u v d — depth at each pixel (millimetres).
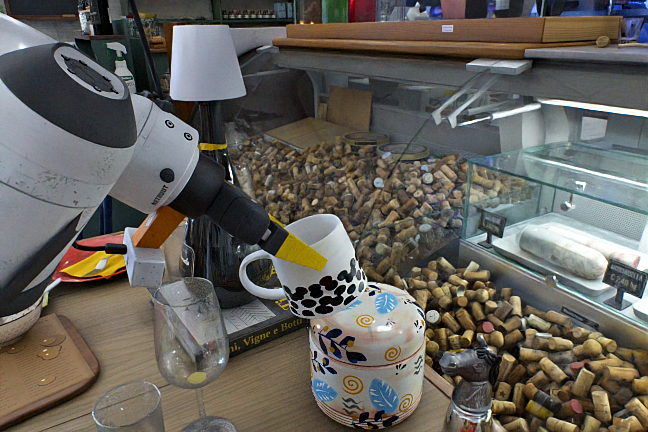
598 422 770
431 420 593
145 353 727
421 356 572
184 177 405
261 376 674
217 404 625
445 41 1312
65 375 667
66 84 269
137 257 399
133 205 404
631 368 834
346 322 558
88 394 647
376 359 535
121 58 2196
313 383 605
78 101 270
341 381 555
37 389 642
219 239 736
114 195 395
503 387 893
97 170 287
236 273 747
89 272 950
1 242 277
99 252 1024
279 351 725
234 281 747
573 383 842
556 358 890
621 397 799
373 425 569
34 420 606
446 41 1311
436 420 593
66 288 915
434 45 1283
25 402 620
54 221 289
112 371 690
